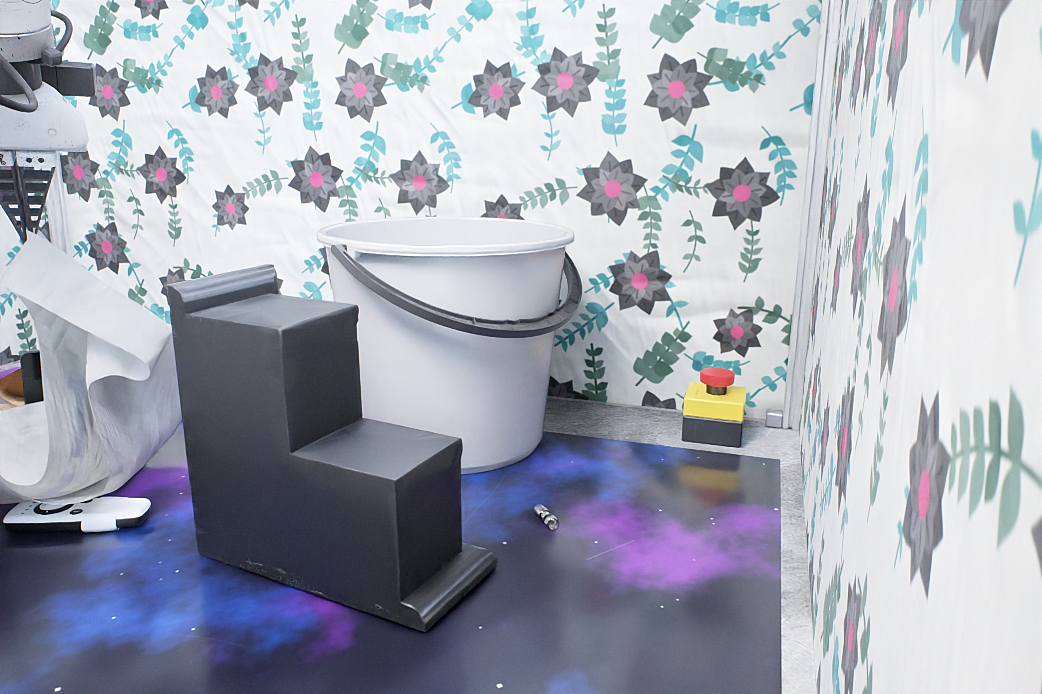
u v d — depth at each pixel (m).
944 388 0.243
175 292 0.616
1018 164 0.188
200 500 0.661
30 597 0.612
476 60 1.021
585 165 1.012
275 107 1.119
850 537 0.425
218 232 1.194
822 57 0.888
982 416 0.200
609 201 1.013
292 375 0.590
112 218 1.245
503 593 0.629
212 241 1.200
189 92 1.154
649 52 0.958
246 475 0.626
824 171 0.914
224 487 0.642
